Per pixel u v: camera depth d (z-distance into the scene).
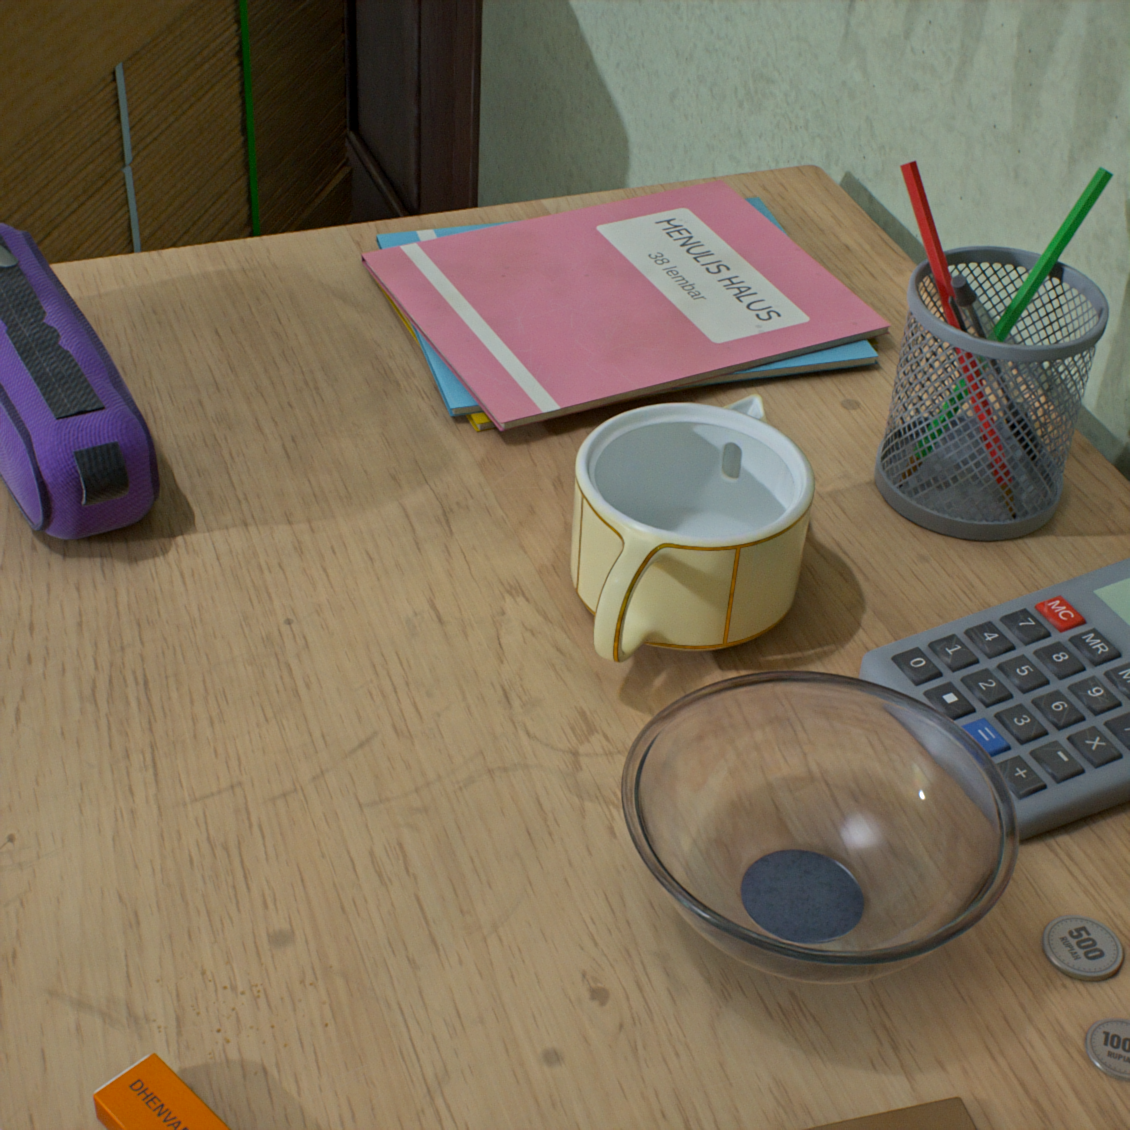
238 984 0.614
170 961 0.620
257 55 1.689
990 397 0.904
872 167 1.068
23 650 0.732
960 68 0.964
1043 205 0.917
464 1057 0.596
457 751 0.701
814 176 1.070
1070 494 0.846
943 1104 0.587
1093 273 0.889
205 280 0.950
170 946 0.624
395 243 0.969
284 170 1.808
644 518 0.801
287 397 0.874
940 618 0.775
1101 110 0.861
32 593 0.758
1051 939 0.643
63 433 0.751
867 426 0.879
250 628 0.748
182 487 0.817
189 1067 0.588
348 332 0.919
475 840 0.667
